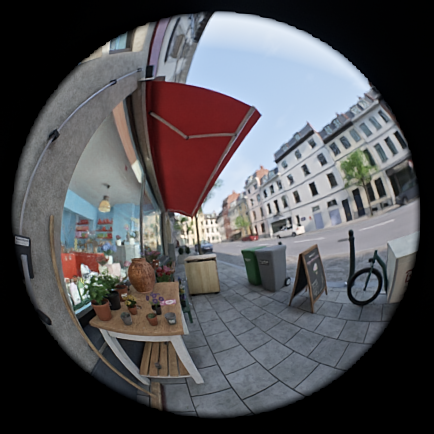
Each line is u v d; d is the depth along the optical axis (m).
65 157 0.171
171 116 1.276
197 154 2.070
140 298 0.612
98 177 2.625
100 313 0.226
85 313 0.205
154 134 1.621
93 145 1.447
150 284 0.762
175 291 0.822
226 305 1.564
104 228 4.603
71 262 1.462
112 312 0.327
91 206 4.143
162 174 2.914
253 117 1.085
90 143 1.333
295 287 1.092
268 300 1.439
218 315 1.289
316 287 0.901
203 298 1.917
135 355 0.279
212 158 2.118
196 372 0.233
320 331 0.387
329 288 0.981
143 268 0.768
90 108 0.184
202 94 0.928
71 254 1.559
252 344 0.610
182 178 2.979
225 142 1.694
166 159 2.304
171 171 2.734
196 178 2.882
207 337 0.812
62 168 0.172
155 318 0.356
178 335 0.335
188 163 2.366
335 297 0.713
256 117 1.037
